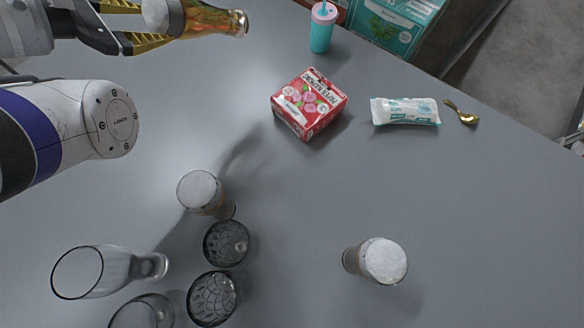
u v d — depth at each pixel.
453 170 0.715
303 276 0.603
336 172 0.704
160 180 0.682
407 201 0.678
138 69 0.819
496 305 0.590
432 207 0.673
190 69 0.824
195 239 0.628
